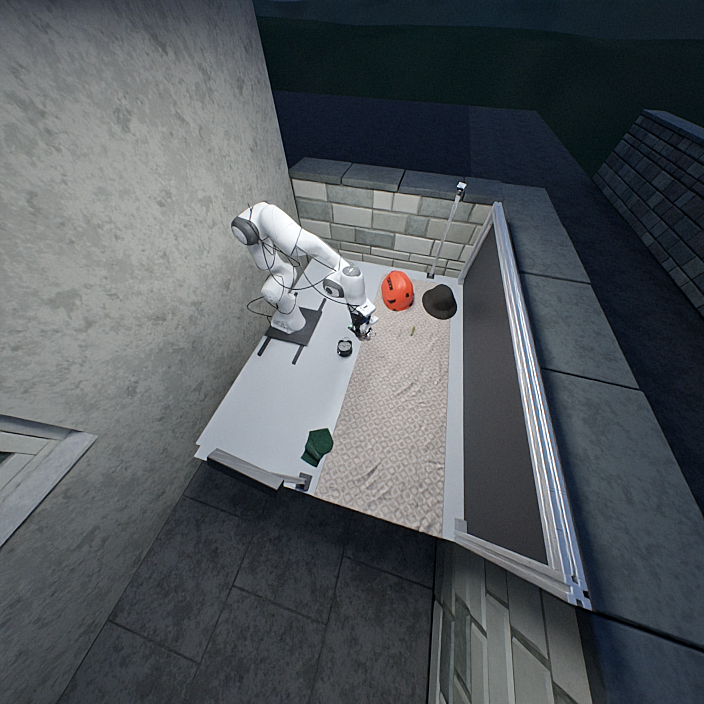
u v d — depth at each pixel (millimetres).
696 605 485
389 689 1097
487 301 1162
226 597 1263
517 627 674
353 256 2360
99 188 805
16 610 848
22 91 616
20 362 721
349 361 1311
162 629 1192
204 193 1191
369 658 1149
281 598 1263
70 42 674
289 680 1107
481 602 862
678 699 419
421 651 1165
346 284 813
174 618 1215
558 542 443
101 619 1179
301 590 1282
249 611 1233
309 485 952
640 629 479
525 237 1309
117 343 966
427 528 884
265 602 1253
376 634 1194
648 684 429
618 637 461
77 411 888
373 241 2157
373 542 1404
